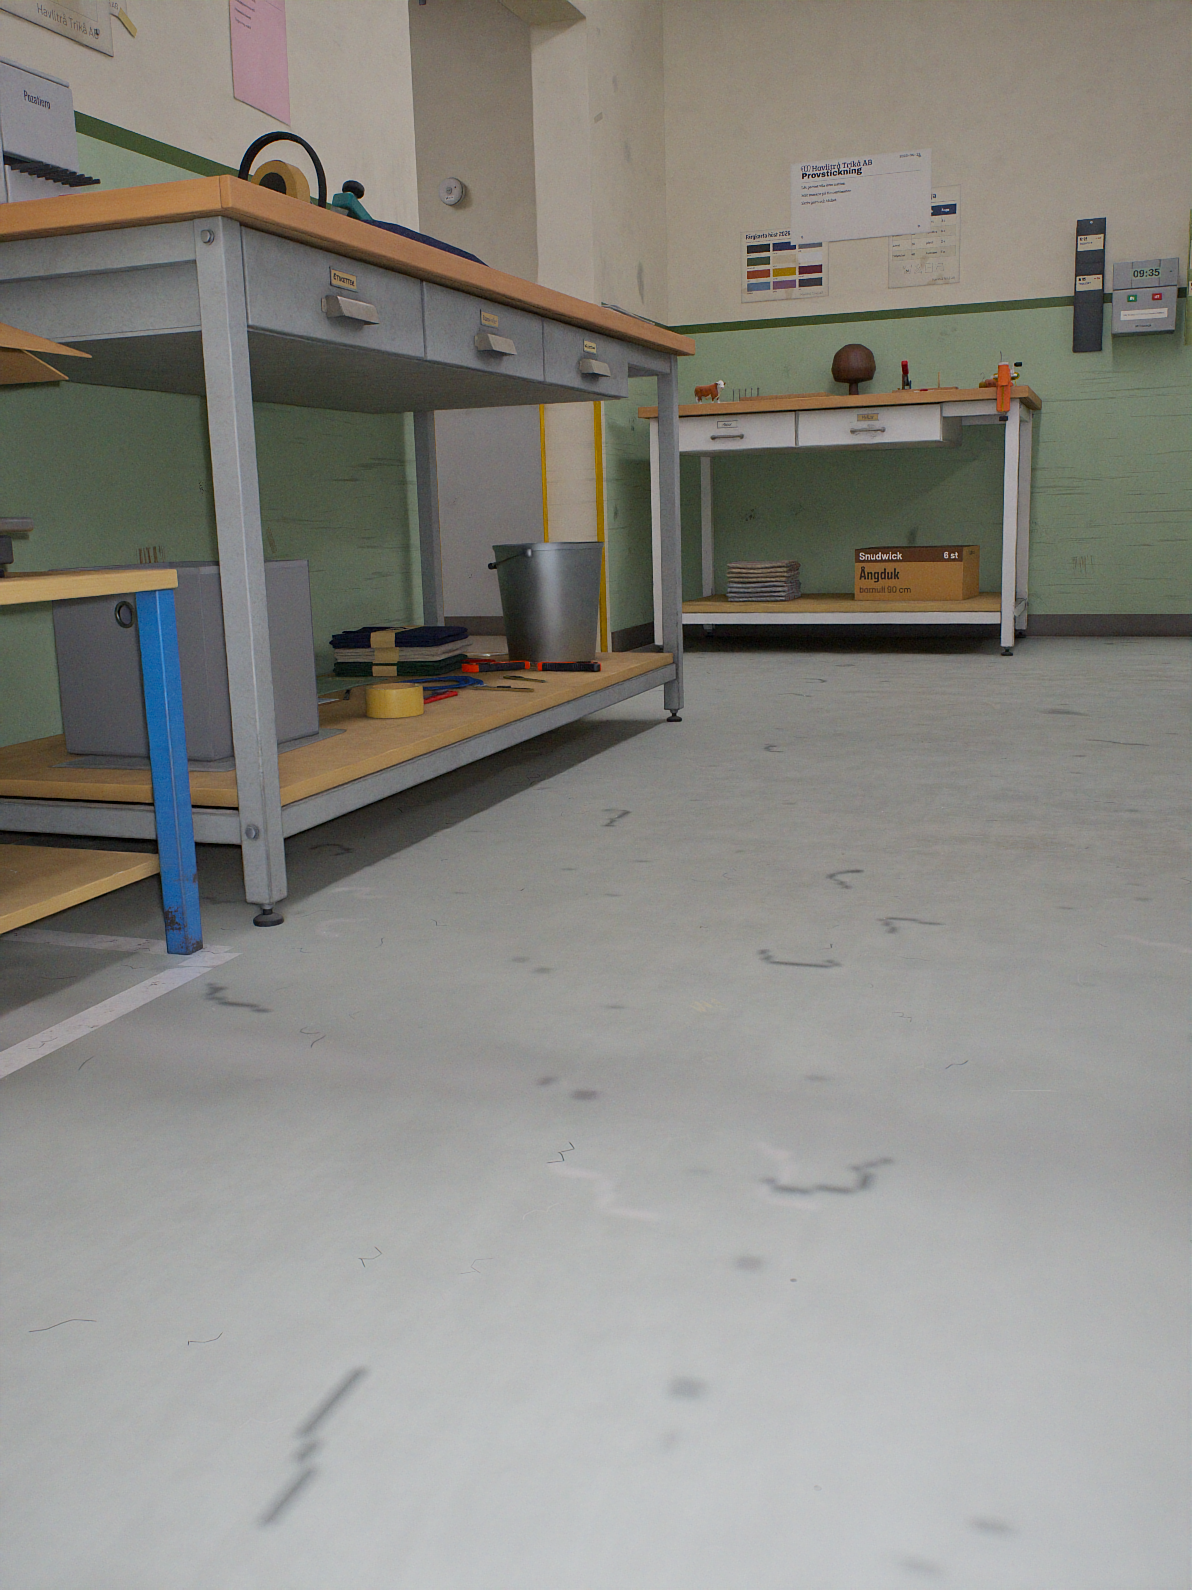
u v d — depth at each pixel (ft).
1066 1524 2.389
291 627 7.332
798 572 17.719
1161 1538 2.351
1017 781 8.658
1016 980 5.089
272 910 6.298
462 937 5.810
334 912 6.236
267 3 9.821
